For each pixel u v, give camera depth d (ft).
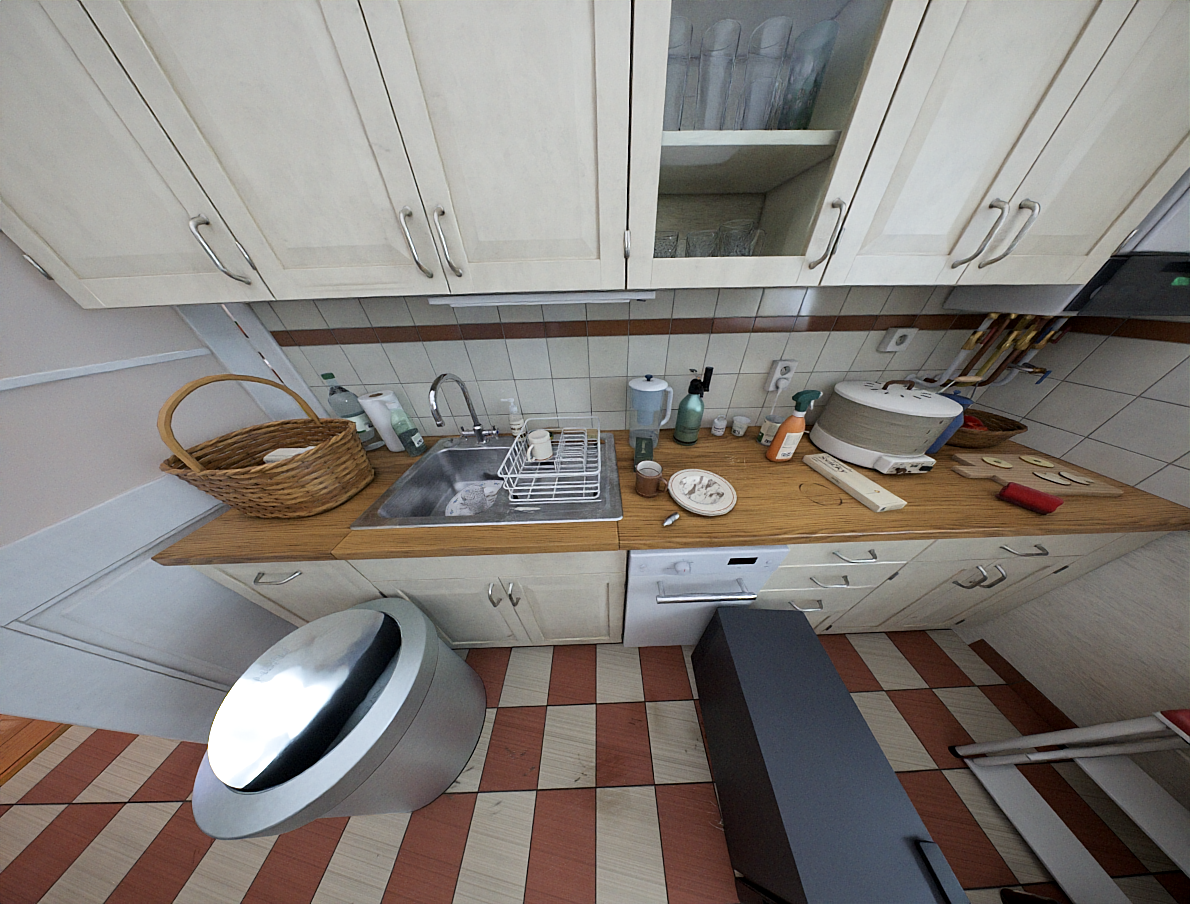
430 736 2.216
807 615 3.152
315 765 1.549
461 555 2.062
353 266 1.680
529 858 2.355
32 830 2.499
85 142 1.308
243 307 2.586
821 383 3.293
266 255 1.615
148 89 1.215
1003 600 3.054
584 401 3.366
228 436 2.390
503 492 2.533
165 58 1.173
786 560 2.383
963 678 3.348
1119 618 2.540
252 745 1.557
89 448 1.951
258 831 1.391
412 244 1.530
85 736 3.059
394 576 2.372
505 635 3.286
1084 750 2.233
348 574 2.332
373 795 1.911
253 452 2.545
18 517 1.702
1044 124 1.353
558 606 2.834
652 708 3.190
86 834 2.481
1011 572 2.651
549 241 1.623
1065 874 2.119
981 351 2.728
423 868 2.320
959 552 2.380
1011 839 2.356
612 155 1.403
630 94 1.318
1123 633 2.521
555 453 3.151
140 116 1.263
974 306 2.507
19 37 1.111
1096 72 1.246
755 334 2.920
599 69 1.229
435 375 3.112
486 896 2.205
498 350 2.956
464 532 2.129
